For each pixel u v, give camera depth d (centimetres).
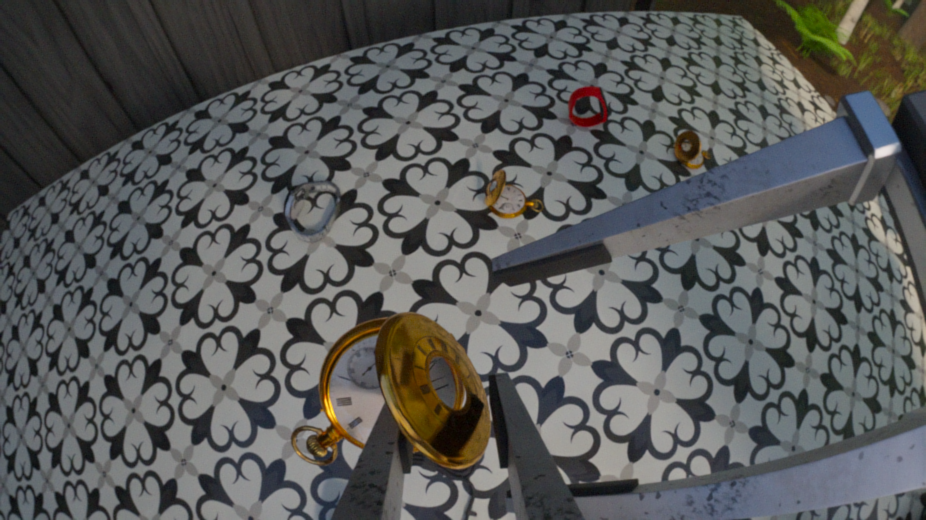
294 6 71.6
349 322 45.2
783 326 44.4
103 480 34.6
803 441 37.6
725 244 49.7
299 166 55.1
